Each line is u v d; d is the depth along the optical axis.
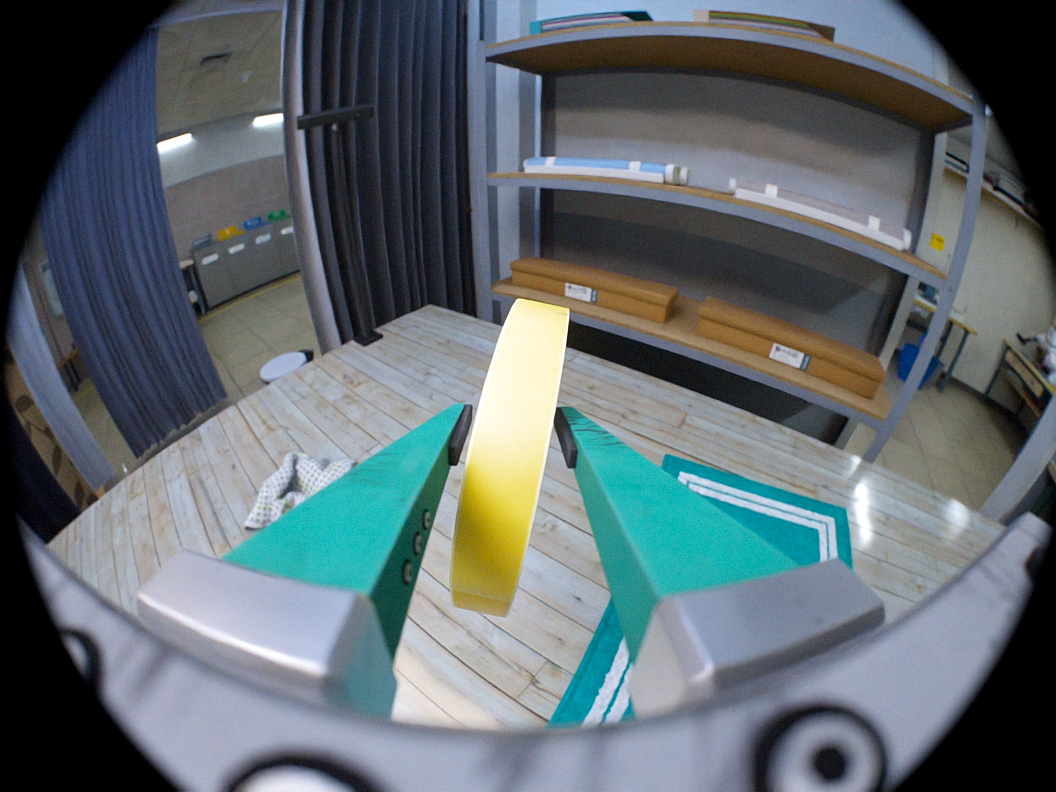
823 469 0.511
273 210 4.207
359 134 0.800
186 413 1.735
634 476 0.062
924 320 2.345
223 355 2.560
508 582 0.085
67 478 0.382
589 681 0.289
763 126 0.699
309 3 0.442
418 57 0.753
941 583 0.278
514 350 0.094
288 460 0.459
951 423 1.783
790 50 0.398
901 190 0.539
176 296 1.494
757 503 0.465
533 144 1.107
